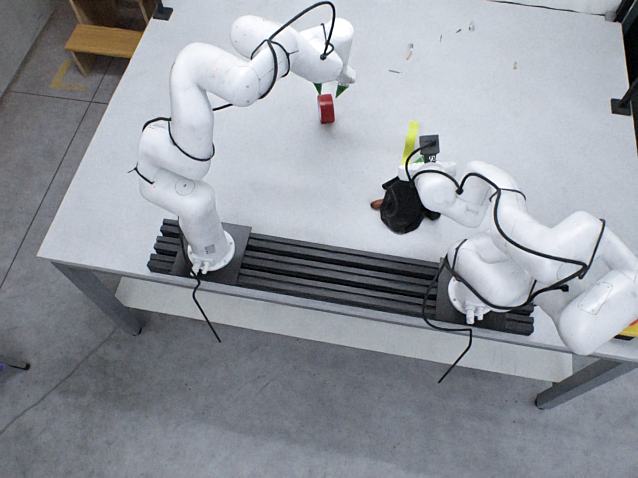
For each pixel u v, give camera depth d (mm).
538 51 1856
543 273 877
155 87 1777
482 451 1951
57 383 2066
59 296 2235
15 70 2821
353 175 1611
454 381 2071
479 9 1956
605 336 843
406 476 1912
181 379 2074
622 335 1347
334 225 1531
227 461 1936
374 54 1847
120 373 2085
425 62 1830
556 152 1652
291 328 1926
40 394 2046
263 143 1667
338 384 2066
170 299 1978
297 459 1939
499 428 1988
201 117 1045
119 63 2861
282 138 1676
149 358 2113
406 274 1442
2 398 2038
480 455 1944
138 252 1490
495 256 1094
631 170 1621
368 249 1495
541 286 988
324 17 1935
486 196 1085
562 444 1961
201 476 1912
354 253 1444
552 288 882
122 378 2076
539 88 1775
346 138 1676
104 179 1605
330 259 1443
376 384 2066
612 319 836
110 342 2143
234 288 1440
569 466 1925
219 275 1407
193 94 1035
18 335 2155
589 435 1975
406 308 1371
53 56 2888
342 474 1915
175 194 1161
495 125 1701
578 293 942
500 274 1010
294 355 2119
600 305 843
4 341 2144
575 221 881
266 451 1952
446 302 1372
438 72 1808
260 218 1541
